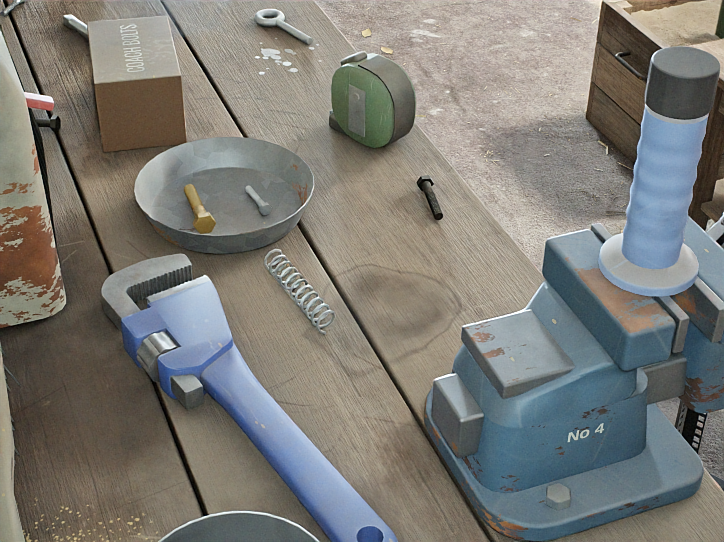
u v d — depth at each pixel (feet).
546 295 2.639
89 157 3.684
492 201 8.807
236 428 2.799
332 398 2.880
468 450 2.567
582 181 9.024
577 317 2.576
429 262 3.298
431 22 11.014
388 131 3.650
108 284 3.081
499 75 10.265
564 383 2.486
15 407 2.845
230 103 3.945
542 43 10.722
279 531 2.114
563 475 2.614
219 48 4.237
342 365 2.971
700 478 2.635
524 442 2.515
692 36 8.945
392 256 3.317
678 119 2.292
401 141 3.778
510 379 2.463
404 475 2.692
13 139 2.767
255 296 3.175
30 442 2.758
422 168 3.660
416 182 3.560
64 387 2.899
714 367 2.635
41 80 4.045
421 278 3.242
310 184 3.444
